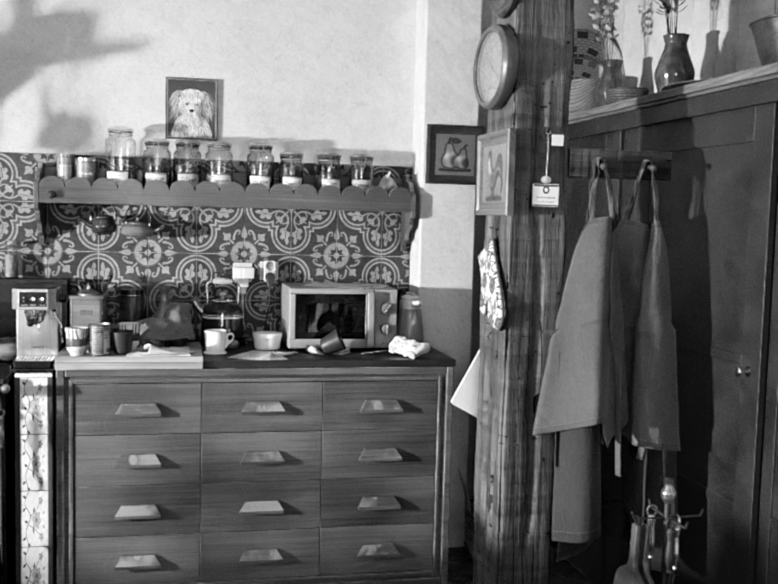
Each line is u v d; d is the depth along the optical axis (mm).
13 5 3870
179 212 4061
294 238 4170
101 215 3871
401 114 4230
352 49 4162
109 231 3868
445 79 4087
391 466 3767
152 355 3519
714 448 3034
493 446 3100
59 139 3949
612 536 3276
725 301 2979
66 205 3966
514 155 2906
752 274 2832
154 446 3573
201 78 4031
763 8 3414
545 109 2960
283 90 4117
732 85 2891
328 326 3893
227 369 3591
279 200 3948
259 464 3625
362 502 3731
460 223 4155
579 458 2956
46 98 3925
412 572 3815
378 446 3749
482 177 3173
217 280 4006
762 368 2795
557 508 3047
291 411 3667
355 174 4055
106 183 3804
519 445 3037
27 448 3462
